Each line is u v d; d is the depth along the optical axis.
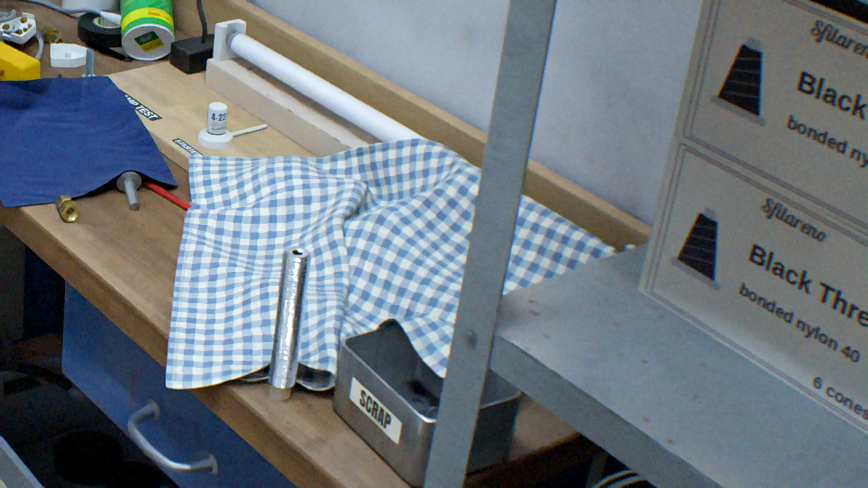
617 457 0.978
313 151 1.732
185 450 1.525
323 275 1.502
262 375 1.381
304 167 1.637
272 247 1.572
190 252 1.550
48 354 2.513
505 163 1.009
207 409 1.473
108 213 1.645
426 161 1.588
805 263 0.968
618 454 0.977
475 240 1.050
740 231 1.010
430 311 1.432
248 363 1.393
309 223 1.576
